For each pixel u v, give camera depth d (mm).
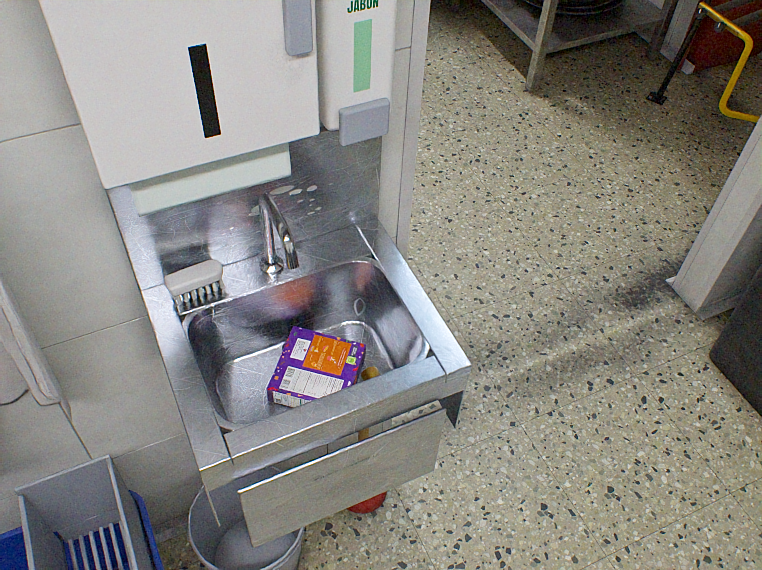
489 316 2274
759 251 2174
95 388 1313
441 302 2303
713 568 1796
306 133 918
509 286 2355
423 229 2505
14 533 1430
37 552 1254
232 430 1016
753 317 1975
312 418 1031
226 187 980
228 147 881
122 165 835
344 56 911
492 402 2076
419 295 1181
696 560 1807
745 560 1811
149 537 1435
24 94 870
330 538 1809
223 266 1206
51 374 1114
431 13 3409
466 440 1996
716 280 2186
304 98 878
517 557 1796
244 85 829
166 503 1724
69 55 718
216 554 1772
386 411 1095
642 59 3226
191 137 848
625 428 2037
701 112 2991
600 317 2287
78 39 710
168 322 1129
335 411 1039
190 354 1092
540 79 3100
